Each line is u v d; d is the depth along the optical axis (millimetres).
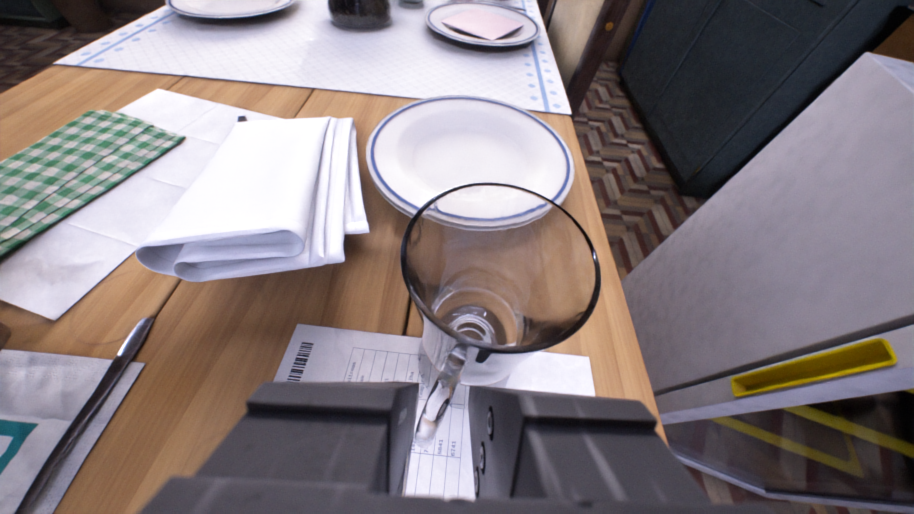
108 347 216
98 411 191
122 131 345
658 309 736
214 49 496
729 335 503
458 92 468
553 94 488
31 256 252
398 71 495
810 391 367
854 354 333
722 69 1283
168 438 187
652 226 1367
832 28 914
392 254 283
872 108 396
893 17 875
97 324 225
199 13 532
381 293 258
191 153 343
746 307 489
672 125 1564
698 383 551
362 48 537
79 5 1984
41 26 2082
